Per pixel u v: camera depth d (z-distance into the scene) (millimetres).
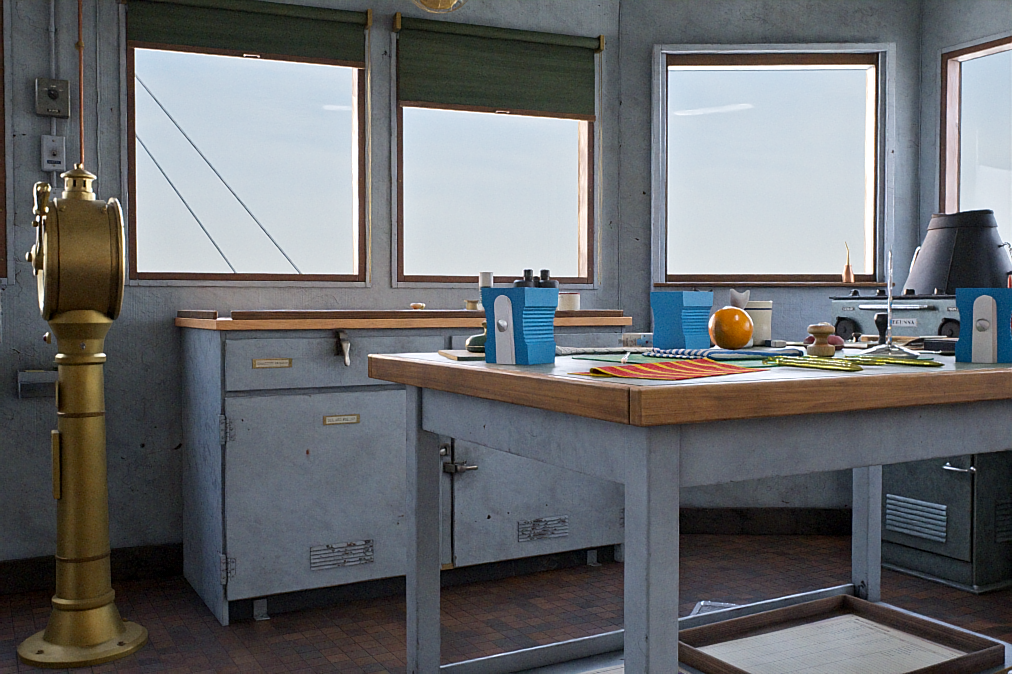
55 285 2470
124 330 3275
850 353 1616
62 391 2577
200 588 3081
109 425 3266
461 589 3174
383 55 3570
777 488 3952
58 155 3136
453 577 3218
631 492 1037
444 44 3627
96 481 2600
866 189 3973
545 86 3775
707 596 3098
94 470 2596
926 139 3869
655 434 1014
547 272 3638
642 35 3914
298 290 3481
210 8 3320
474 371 1254
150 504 3320
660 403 956
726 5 3902
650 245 3938
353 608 2975
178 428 3346
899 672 1655
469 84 3663
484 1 3705
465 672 1636
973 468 3140
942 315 3120
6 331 3111
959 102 3815
